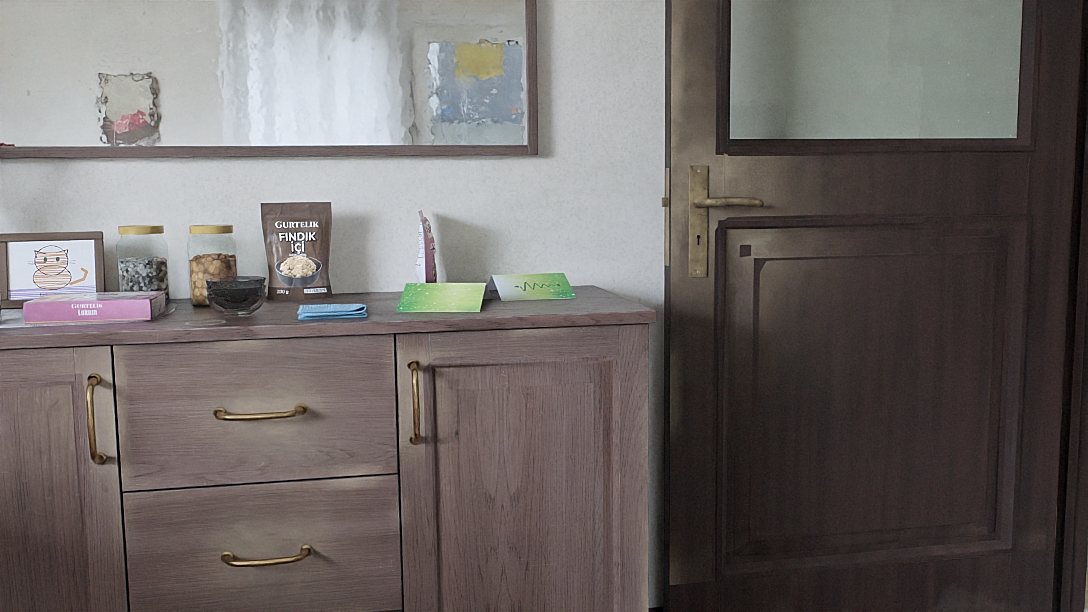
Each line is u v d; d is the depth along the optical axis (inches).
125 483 63.82
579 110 84.54
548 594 70.52
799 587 86.86
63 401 62.74
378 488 67.15
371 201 81.94
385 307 72.41
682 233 80.99
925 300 86.25
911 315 86.15
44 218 77.12
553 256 85.55
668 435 83.06
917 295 86.04
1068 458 92.67
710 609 85.38
